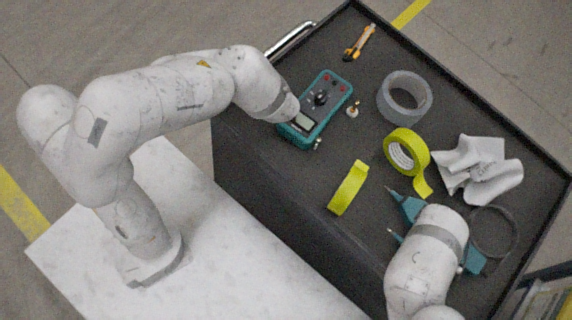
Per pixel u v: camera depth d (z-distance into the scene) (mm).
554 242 1882
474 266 787
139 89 432
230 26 2120
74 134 425
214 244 919
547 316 1332
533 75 2267
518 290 1770
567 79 2296
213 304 870
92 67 1931
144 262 811
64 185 466
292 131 842
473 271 784
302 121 850
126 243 673
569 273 1408
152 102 440
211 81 510
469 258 792
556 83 2270
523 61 2297
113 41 2001
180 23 2090
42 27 1984
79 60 1937
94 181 452
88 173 443
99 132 413
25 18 1993
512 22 2410
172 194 950
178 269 884
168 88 460
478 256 796
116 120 412
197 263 898
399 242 802
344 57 961
